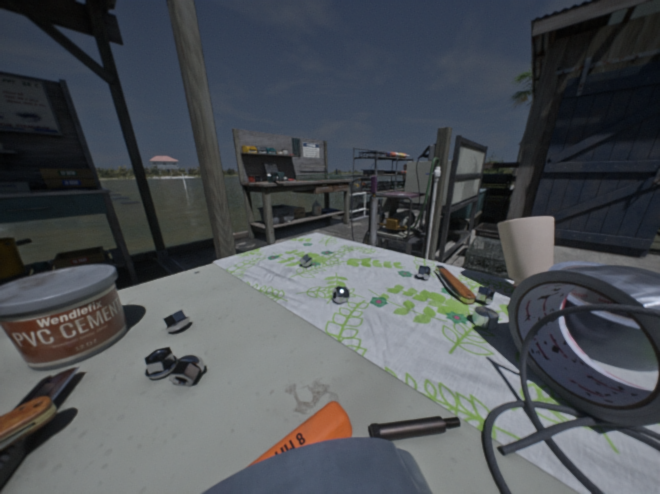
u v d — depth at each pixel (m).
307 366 0.212
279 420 0.166
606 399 0.161
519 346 0.213
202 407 0.176
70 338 0.210
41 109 1.881
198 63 1.052
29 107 1.837
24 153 1.867
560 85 2.819
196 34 1.025
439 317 0.279
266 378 0.200
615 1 2.254
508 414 0.168
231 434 0.158
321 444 0.065
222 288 0.354
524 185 3.272
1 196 1.490
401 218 2.027
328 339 0.245
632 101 2.476
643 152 2.509
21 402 0.169
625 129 2.550
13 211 1.540
